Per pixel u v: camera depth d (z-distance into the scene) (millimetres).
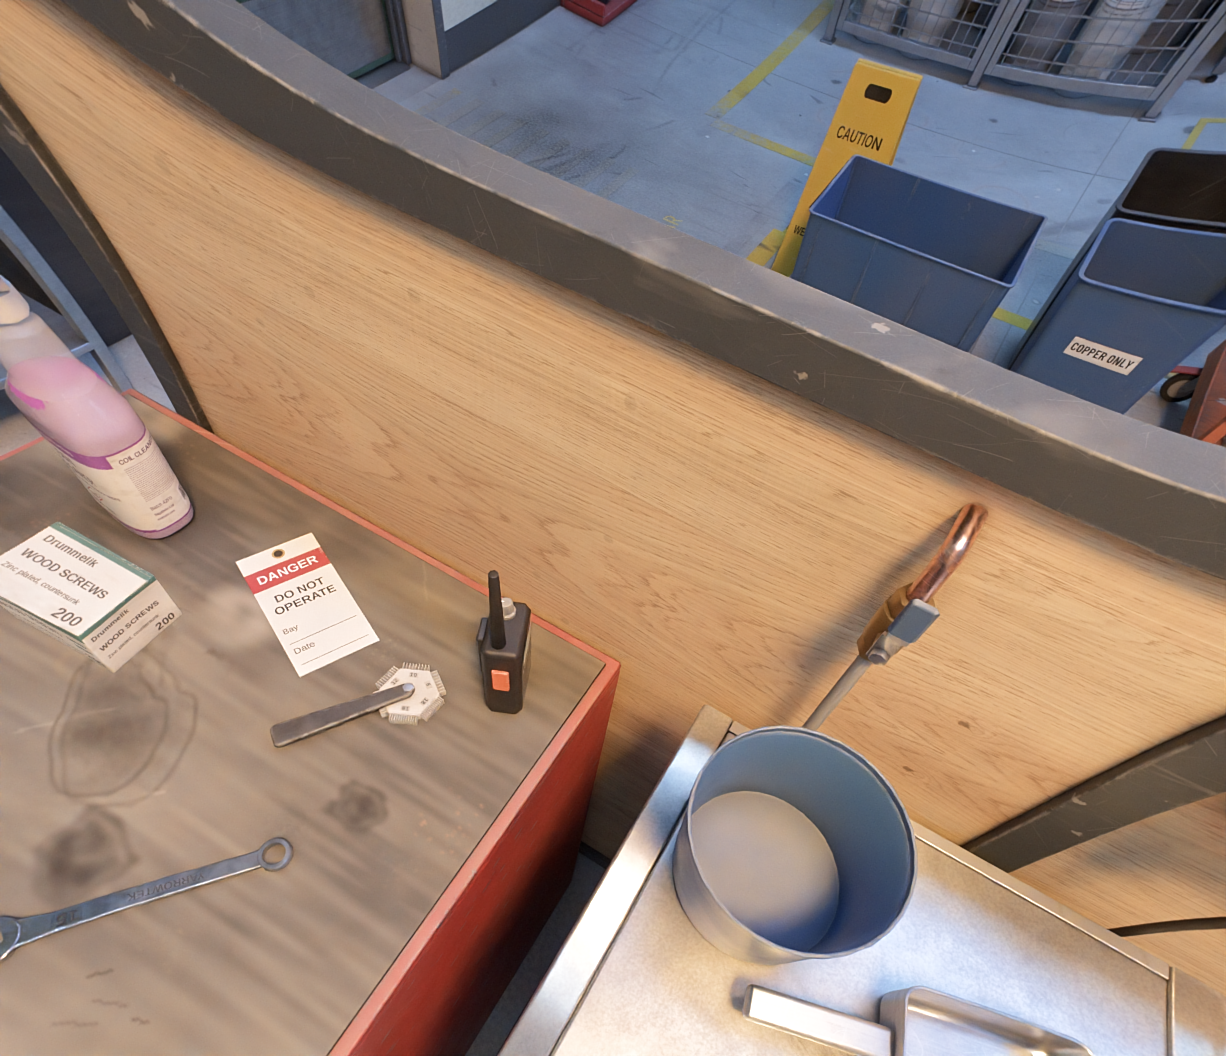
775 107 3394
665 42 3601
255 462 774
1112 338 1956
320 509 745
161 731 606
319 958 530
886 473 444
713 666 700
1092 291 1902
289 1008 512
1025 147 3372
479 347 547
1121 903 642
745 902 539
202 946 527
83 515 710
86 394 591
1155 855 574
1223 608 401
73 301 1780
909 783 674
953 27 3890
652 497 567
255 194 554
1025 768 576
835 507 482
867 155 2362
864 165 2292
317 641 664
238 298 663
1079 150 3368
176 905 539
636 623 715
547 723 646
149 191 621
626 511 596
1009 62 3623
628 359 482
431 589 708
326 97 458
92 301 2035
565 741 644
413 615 691
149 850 557
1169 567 397
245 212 575
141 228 664
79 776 581
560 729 648
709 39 3663
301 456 825
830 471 463
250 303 659
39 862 547
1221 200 2228
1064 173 3273
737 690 709
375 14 3043
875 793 498
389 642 672
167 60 500
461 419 622
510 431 599
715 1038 494
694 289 408
